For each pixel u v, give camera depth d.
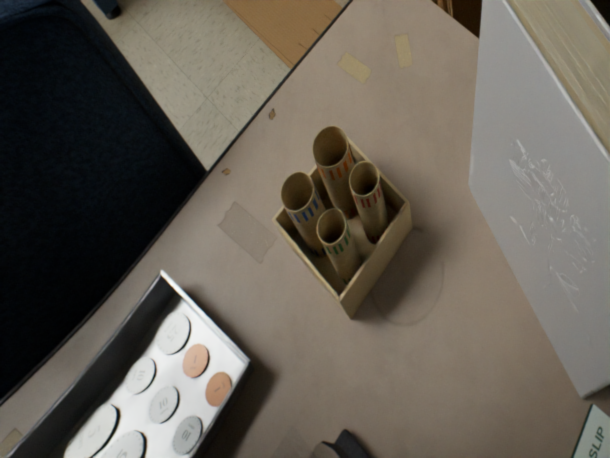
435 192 0.458
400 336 0.406
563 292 0.340
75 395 0.358
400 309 0.414
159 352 0.384
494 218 0.422
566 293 0.336
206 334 0.392
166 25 1.376
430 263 0.431
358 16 0.533
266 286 0.414
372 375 0.392
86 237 0.428
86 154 0.393
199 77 1.317
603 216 0.248
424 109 0.492
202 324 0.395
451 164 0.470
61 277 0.432
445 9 0.767
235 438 0.367
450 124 0.487
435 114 0.490
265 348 0.394
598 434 0.378
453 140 0.480
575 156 0.251
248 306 0.406
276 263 0.422
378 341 0.403
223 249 0.424
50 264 0.420
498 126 0.333
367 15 0.534
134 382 0.374
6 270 0.400
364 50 0.516
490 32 0.287
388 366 0.396
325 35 0.520
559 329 0.377
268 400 0.379
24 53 0.338
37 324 0.440
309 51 0.512
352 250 0.375
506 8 0.258
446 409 0.386
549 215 0.311
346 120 0.482
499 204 0.395
